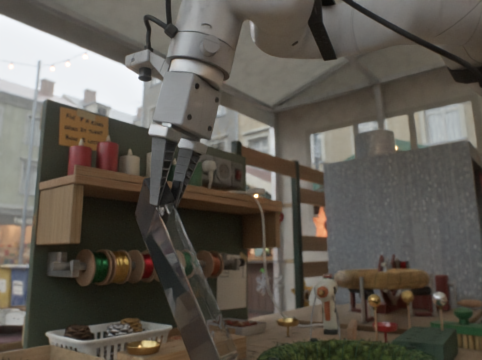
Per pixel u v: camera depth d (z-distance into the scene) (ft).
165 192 1.497
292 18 1.443
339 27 1.729
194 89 1.445
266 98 11.617
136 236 3.499
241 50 9.365
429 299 4.179
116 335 2.680
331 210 6.198
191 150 1.557
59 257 2.775
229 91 10.421
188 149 1.564
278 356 2.154
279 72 10.525
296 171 7.897
